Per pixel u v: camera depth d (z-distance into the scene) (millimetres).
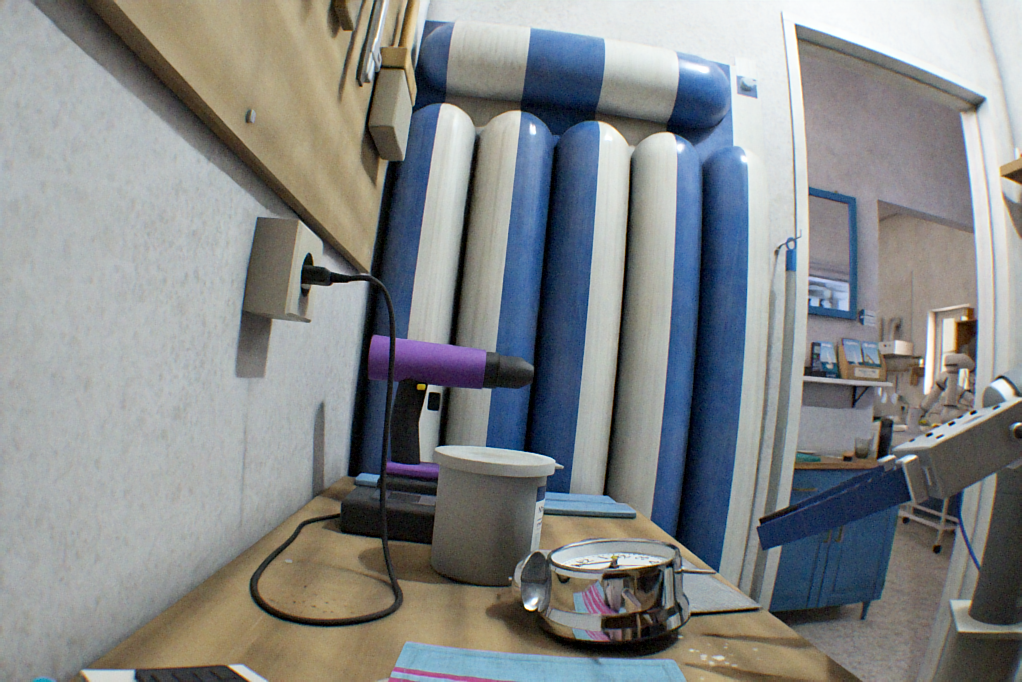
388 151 878
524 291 1055
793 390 1218
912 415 4354
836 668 327
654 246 1077
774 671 336
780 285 1247
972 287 4683
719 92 1119
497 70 1101
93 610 251
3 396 191
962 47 1367
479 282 1053
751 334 1058
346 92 665
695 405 1087
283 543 532
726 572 1001
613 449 1068
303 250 511
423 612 430
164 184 325
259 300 487
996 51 1368
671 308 1055
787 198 1269
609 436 1091
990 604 508
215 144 387
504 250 1052
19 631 181
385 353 767
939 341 5313
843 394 2699
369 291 1082
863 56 1373
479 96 1156
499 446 1013
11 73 167
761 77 1297
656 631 378
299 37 471
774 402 1222
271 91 436
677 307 1056
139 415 321
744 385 1046
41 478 218
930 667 1251
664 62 1106
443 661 345
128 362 305
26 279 205
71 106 216
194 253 382
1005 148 1340
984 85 1359
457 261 1085
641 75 1103
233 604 374
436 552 536
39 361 219
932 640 1303
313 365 744
